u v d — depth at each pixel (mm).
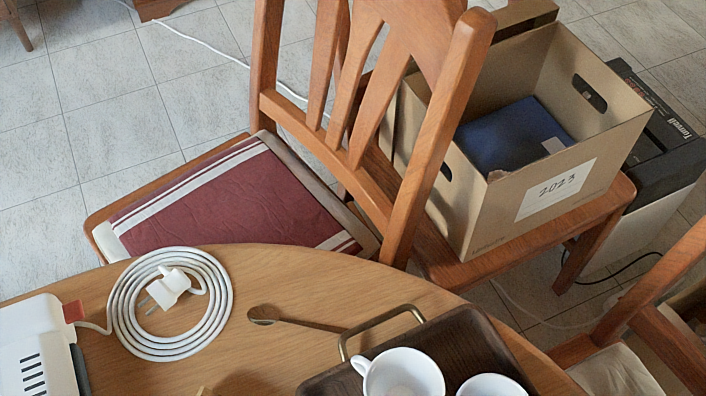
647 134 1348
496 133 1205
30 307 641
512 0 1265
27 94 1967
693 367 874
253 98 1199
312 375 674
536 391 641
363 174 1069
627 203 1189
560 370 681
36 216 1696
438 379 616
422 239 1134
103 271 747
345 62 992
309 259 758
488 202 955
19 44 2105
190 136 1866
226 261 756
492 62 1121
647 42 2125
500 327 708
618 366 955
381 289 735
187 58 2064
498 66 1140
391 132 1170
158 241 1070
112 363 680
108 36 2128
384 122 1182
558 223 1155
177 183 1141
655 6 2240
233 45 2101
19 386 593
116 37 2125
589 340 1022
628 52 2094
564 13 2211
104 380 669
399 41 879
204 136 1866
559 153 945
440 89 794
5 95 1964
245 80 2004
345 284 739
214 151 1251
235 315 715
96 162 1807
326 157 1115
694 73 2038
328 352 690
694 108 1945
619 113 1072
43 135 1867
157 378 671
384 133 1205
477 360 679
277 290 734
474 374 670
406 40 850
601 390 934
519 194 991
